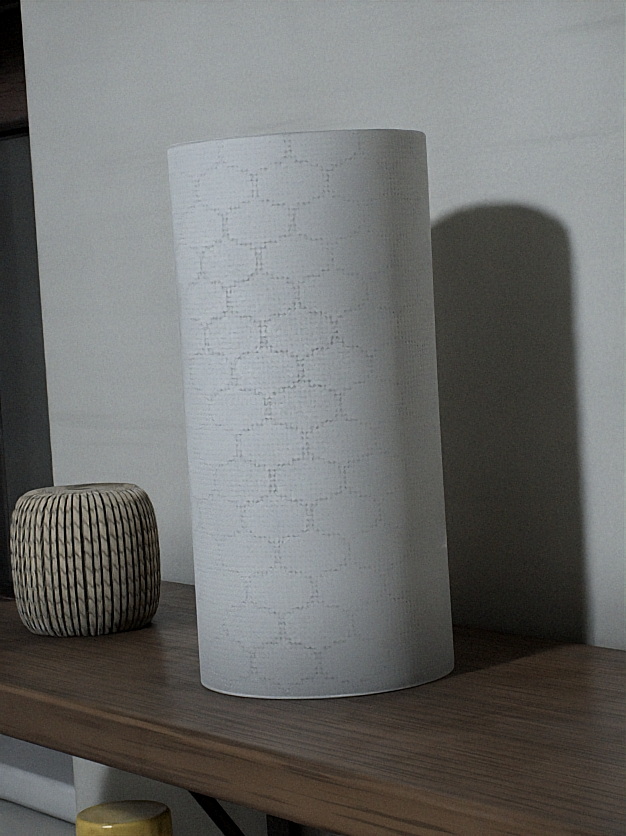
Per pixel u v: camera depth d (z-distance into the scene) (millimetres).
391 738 740
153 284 1176
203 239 822
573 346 903
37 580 1000
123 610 1001
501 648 903
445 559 856
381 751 721
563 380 910
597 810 626
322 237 805
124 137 1187
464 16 941
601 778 664
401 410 823
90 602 994
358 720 774
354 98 1012
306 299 806
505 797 648
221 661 839
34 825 1527
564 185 899
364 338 812
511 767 686
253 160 805
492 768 687
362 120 1008
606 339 886
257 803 739
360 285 811
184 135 1136
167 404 1175
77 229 1239
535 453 929
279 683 821
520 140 918
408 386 826
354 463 813
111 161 1201
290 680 819
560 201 901
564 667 852
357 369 811
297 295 806
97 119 1209
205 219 820
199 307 828
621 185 871
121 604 1001
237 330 814
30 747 1658
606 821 613
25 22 1267
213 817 1078
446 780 674
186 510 1169
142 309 1188
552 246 908
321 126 1035
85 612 995
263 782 735
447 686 827
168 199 1155
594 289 889
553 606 929
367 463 815
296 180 803
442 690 820
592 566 906
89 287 1234
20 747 1660
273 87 1065
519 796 648
